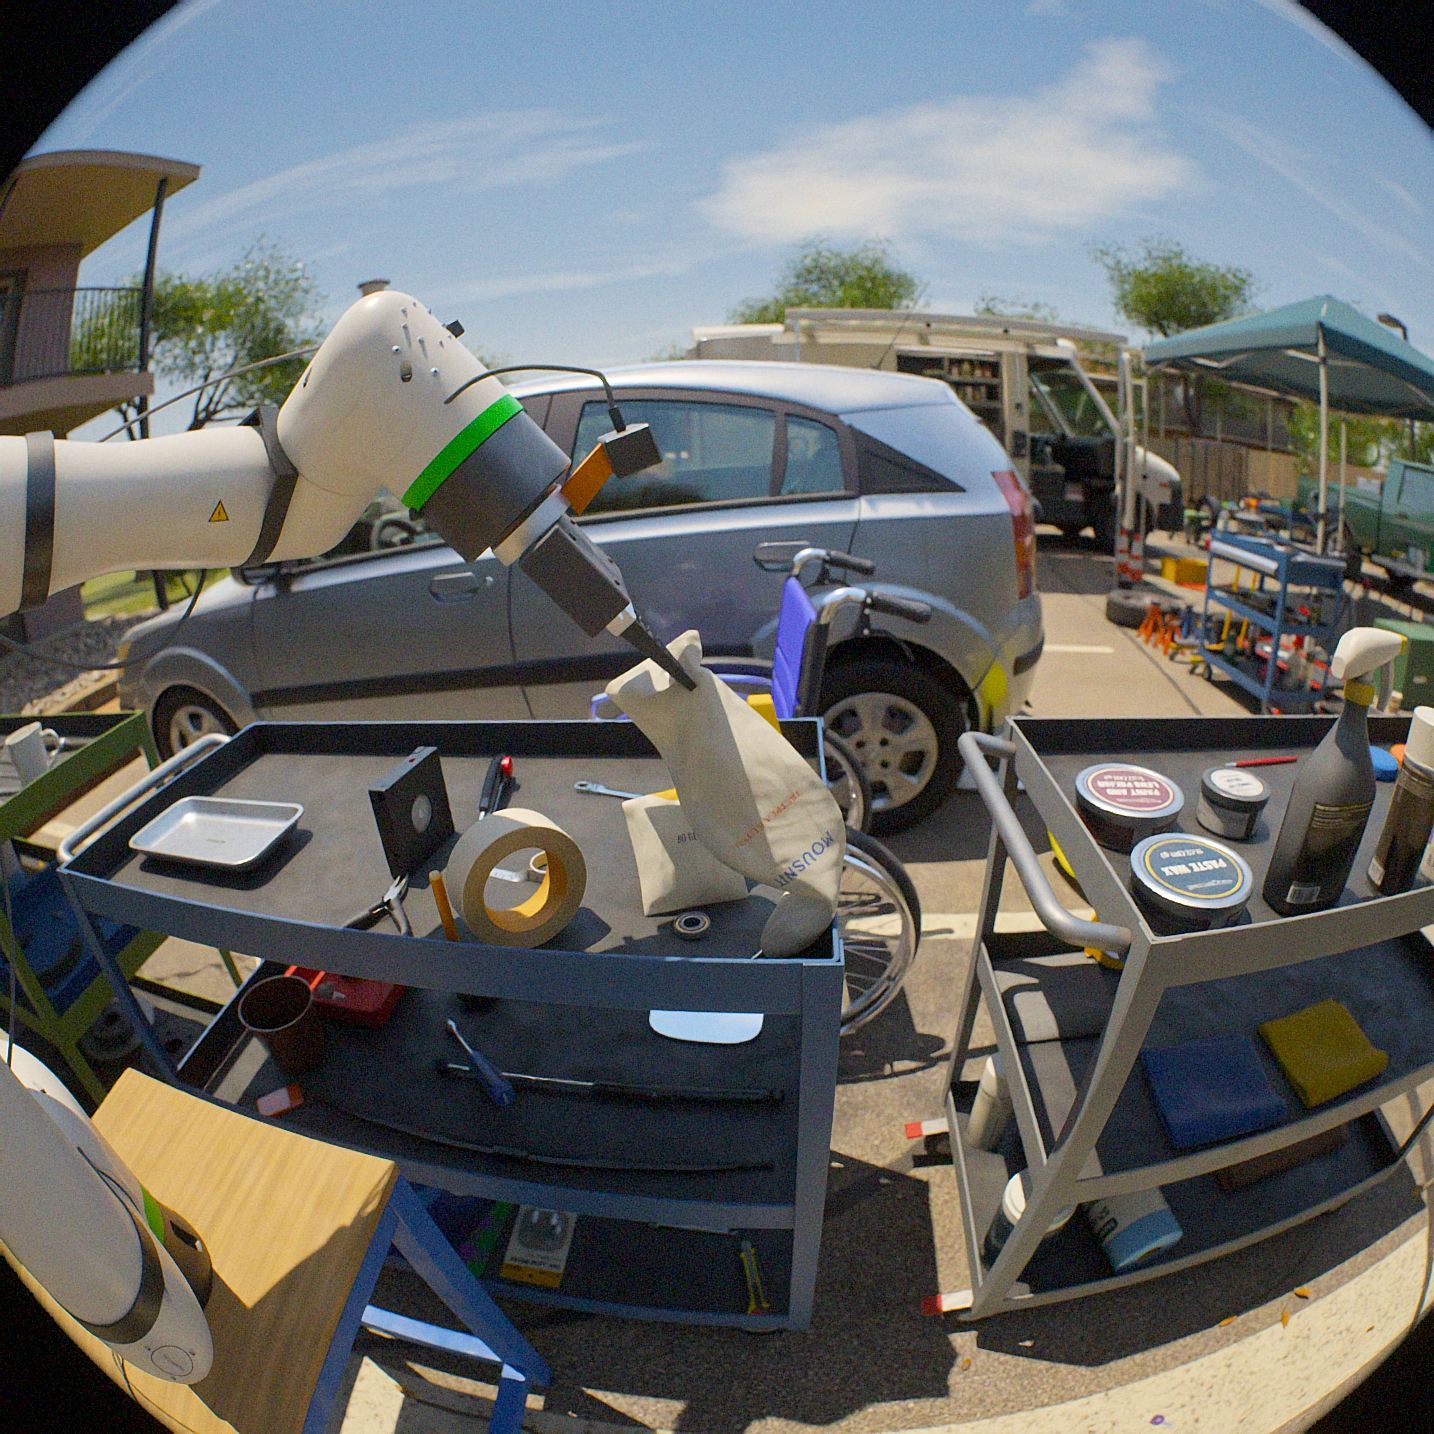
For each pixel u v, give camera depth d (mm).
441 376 395
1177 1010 869
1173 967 483
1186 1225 796
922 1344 798
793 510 1941
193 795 824
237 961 1660
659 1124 782
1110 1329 739
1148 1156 650
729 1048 903
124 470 311
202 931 546
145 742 1007
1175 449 13875
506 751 959
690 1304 806
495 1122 771
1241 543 3056
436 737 959
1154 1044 819
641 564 1979
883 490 1934
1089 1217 832
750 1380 761
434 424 398
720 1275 856
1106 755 896
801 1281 688
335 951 530
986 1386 697
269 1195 445
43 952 888
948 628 1979
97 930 607
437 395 395
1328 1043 712
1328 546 7657
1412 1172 730
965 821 2359
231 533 396
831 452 2719
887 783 2203
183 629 2154
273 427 405
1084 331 5083
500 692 2139
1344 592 4020
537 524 456
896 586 1954
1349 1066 643
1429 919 462
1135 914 510
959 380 7361
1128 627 4636
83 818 2378
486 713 2176
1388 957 839
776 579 1968
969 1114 1124
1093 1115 548
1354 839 499
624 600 464
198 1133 486
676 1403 718
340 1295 370
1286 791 760
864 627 1207
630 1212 643
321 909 624
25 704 3348
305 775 914
